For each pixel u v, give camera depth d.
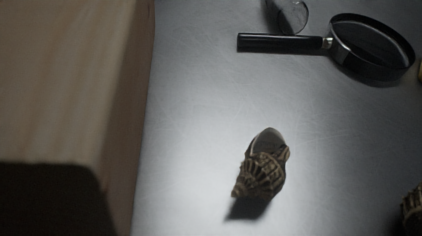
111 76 0.097
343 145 0.212
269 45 0.276
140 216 0.153
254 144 0.167
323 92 0.251
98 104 0.087
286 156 0.169
